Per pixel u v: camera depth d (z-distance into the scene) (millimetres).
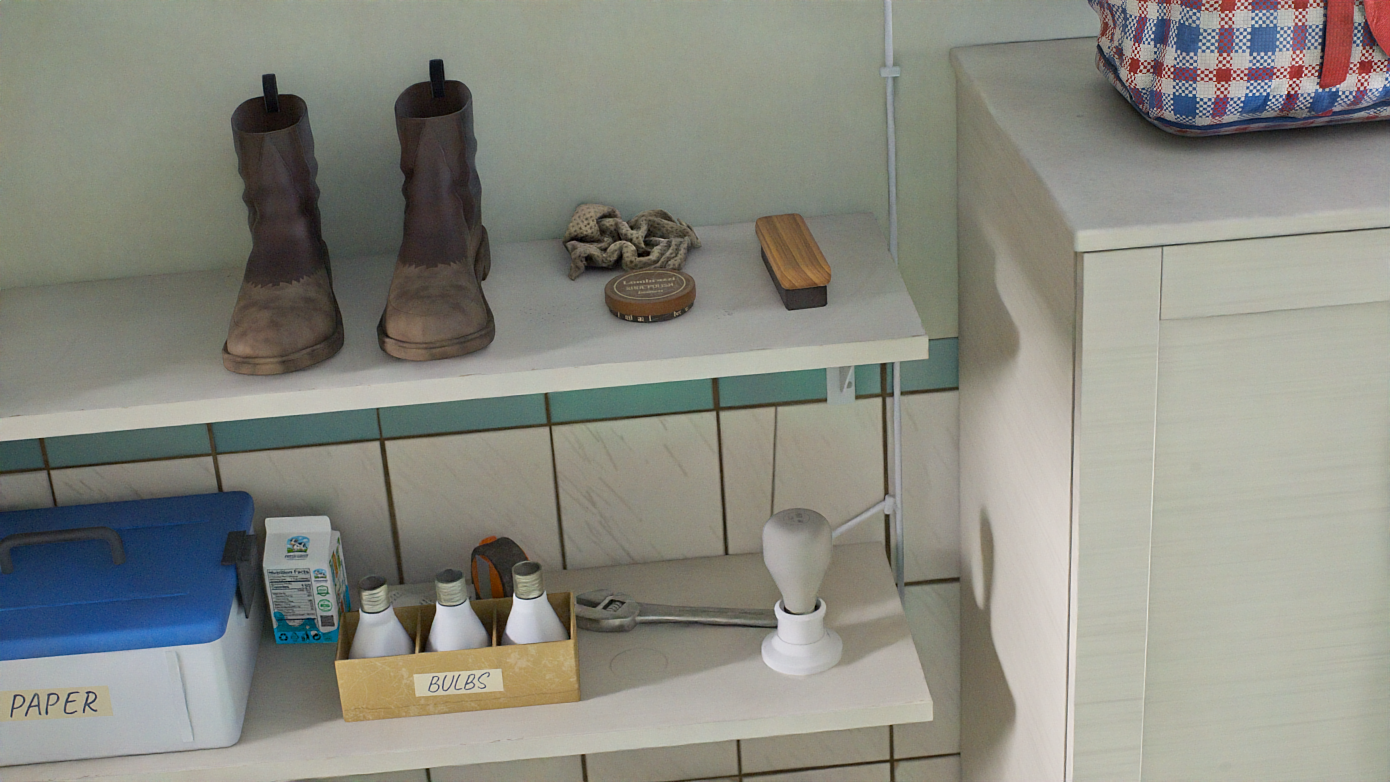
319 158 1798
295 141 1680
